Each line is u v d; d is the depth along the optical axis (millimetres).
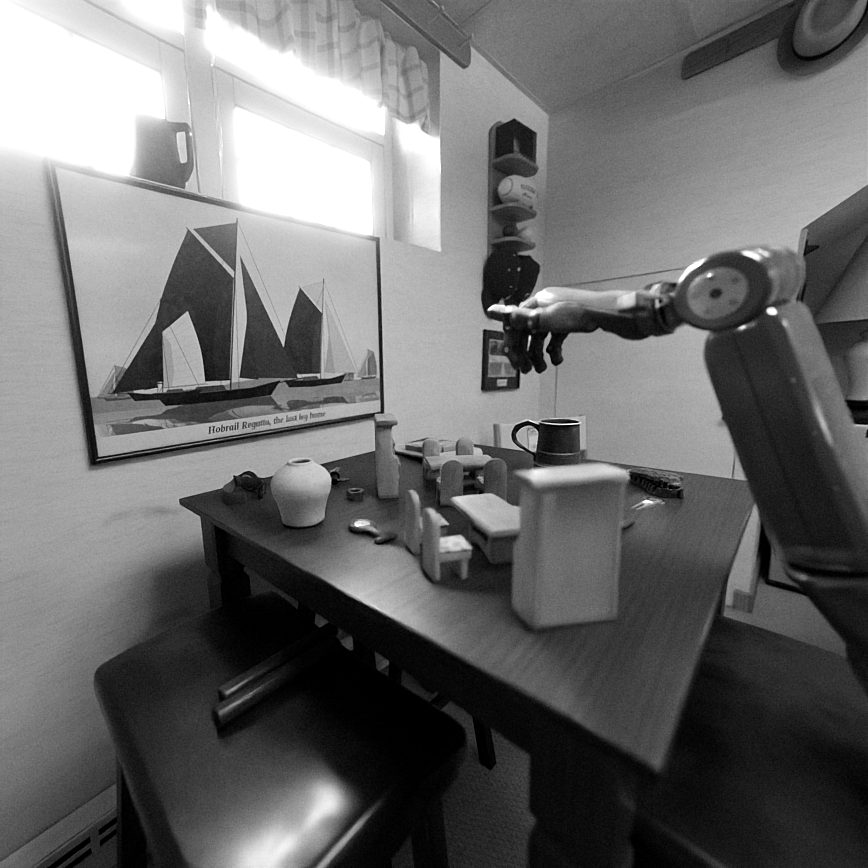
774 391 413
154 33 1114
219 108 1129
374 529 650
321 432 1314
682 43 1717
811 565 423
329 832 388
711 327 438
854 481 398
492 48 1663
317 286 1236
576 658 368
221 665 617
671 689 333
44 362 821
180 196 949
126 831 637
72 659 904
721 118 1695
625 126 1912
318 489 665
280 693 564
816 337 418
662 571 506
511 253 1772
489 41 1627
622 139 1926
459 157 1661
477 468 822
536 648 382
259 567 748
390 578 517
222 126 1255
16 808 870
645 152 1872
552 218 2184
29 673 856
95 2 1028
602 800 330
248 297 1090
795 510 425
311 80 1240
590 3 1493
